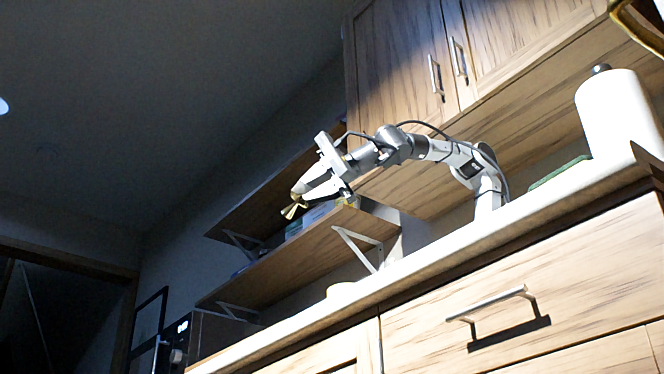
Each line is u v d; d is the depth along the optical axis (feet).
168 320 10.365
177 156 10.616
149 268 11.999
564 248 2.394
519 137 4.825
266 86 9.176
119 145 10.320
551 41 4.057
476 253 2.723
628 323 2.097
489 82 4.408
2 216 11.175
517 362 2.412
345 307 3.246
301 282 7.209
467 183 4.760
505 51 4.415
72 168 10.854
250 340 3.907
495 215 2.599
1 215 11.171
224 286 7.282
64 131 9.978
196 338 5.845
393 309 3.068
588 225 2.343
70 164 10.751
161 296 10.900
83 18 8.019
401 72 5.398
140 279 12.211
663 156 2.735
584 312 2.239
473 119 4.626
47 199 11.693
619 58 4.116
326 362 3.361
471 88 4.543
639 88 2.969
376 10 6.121
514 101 4.462
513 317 2.478
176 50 8.526
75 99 9.334
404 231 6.203
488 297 2.614
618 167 2.214
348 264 6.783
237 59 8.695
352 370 3.200
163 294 10.765
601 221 2.305
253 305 7.768
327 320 3.375
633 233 2.189
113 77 8.950
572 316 2.272
